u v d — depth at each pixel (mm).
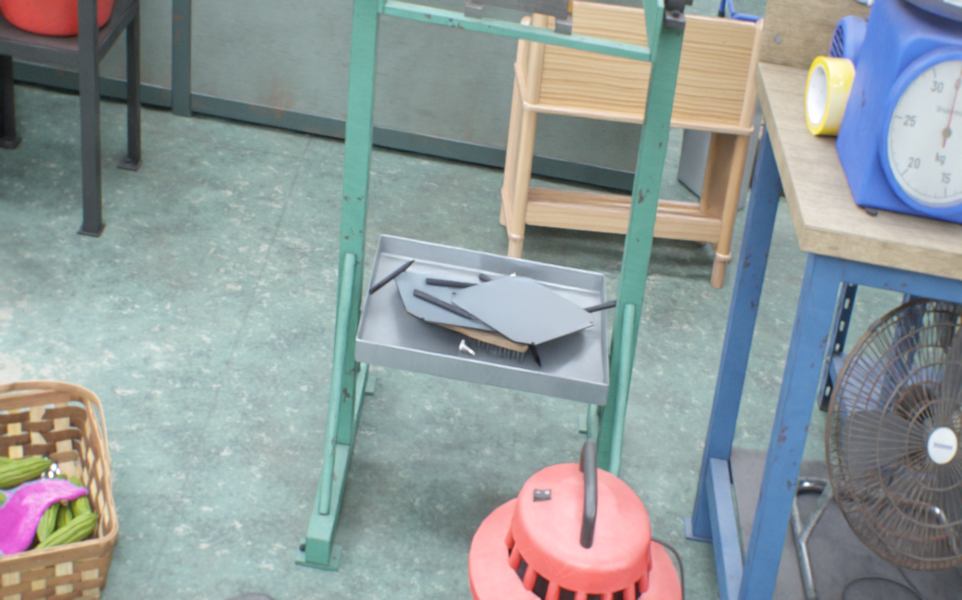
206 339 3204
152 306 3280
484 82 4014
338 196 3859
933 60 1949
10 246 3398
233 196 3768
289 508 2774
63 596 2437
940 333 3444
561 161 4093
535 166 4104
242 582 2586
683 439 3170
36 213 3541
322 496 2671
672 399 3295
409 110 4062
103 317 3213
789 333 3627
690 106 3548
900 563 2426
